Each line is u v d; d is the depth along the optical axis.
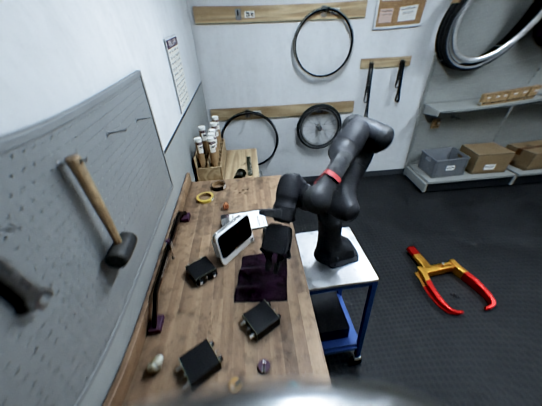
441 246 2.562
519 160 3.339
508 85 3.134
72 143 0.691
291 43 2.665
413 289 2.189
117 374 0.838
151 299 1.053
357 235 2.705
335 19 2.601
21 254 0.546
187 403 0.207
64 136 0.668
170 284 1.173
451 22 2.569
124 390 0.849
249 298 1.102
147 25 1.361
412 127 3.300
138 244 0.995
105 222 0.725
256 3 2.465
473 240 2.618
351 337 1.663
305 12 2.525
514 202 3.087
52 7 0.762
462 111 3.226
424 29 2.745
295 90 2.907
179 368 0.882
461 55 2.699
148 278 1.094
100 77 0.882
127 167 0.961
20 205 0.550
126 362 0.860
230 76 2.761
